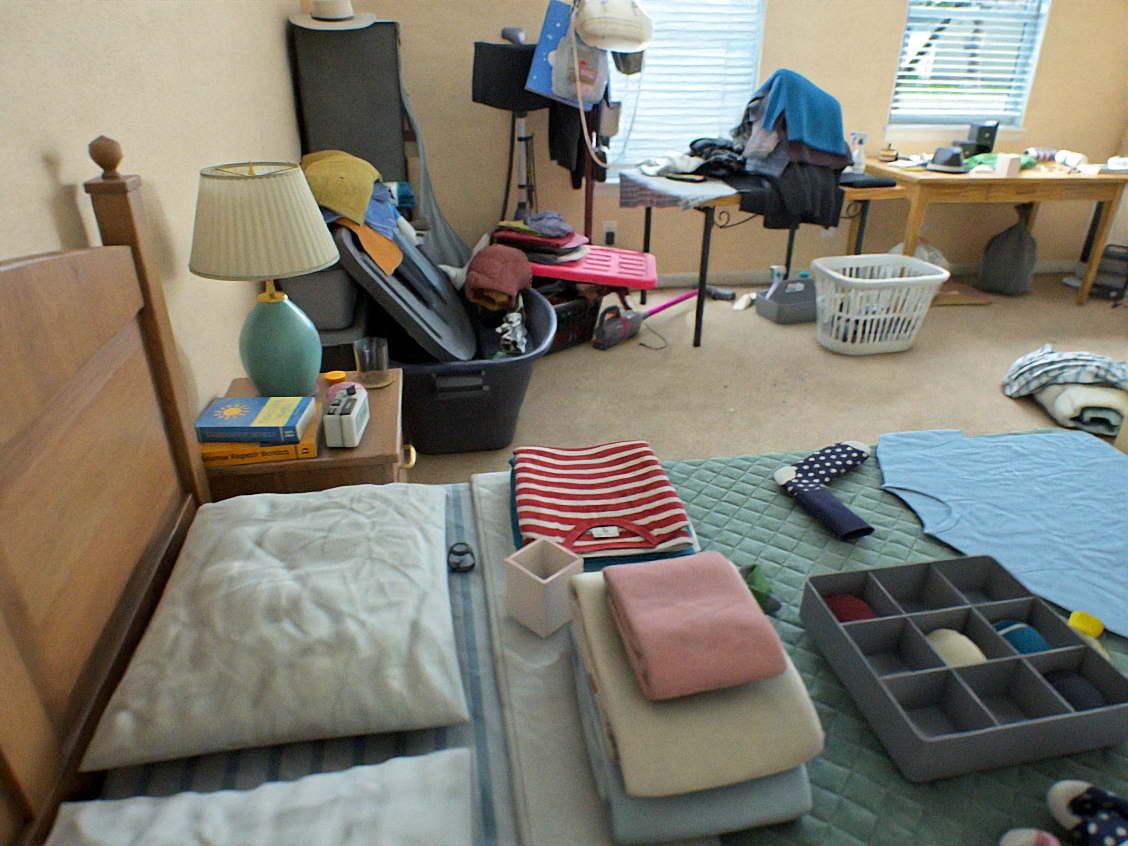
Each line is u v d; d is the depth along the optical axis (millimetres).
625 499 1311
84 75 1195
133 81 1406
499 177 4150
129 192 1139
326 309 2415
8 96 963
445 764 808
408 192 3279
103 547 1003
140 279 1189
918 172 3981
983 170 3990
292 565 1045
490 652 1070
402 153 3408
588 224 3910
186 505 1334
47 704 843
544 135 4092
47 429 888
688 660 786
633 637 830
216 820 699
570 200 4278
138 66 1436
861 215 3730
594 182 4101
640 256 3867
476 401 2606
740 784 802
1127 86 4571
